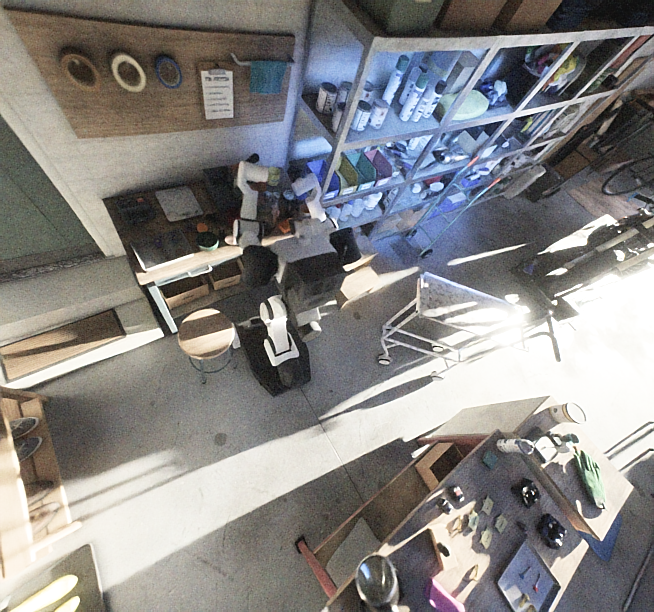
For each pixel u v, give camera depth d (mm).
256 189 1912
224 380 2148
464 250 3508
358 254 1314
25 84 1124
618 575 2277
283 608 1697
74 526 1581
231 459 1938
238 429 2028
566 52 1991
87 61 1095
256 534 1802
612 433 2842
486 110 2197
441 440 2037
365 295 2826
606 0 1912
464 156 2583
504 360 2910
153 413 1942
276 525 1846
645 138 5384
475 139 2699
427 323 2869
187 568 1666
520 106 2262
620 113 4885
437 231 3537
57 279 1845
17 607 1393
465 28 1441
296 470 2007
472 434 1890
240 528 1794
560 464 1590
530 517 1484
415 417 2402
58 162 1369
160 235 1556
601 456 1679
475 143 2636
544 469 1554
